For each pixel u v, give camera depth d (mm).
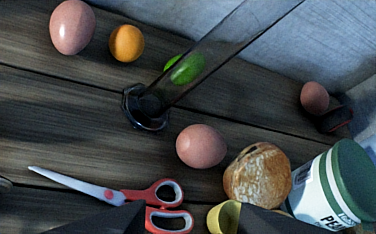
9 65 466
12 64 466
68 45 486
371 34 788
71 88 505
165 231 478
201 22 692
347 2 692
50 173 427
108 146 500
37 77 480
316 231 71
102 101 527
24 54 482
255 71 795
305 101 818
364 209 564
